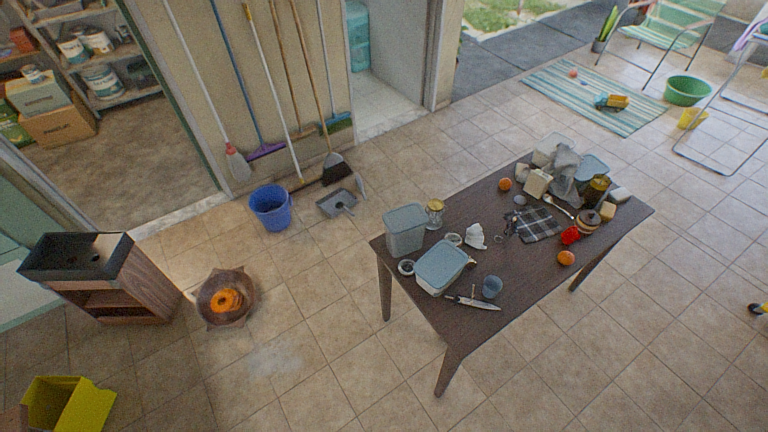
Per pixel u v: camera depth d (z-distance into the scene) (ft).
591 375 6.156
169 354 6.533
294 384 6.162
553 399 5.930
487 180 5.667
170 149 10.244
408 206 4.557
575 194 5.276
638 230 8.086
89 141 10.556
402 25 10.155
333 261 7.730
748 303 6.926
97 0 10.013
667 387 6.010
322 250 7.918
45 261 5.684
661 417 5.732
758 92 11.438
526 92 11.715
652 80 12.015
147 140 10.529
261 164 8.764
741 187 8.854
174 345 6.637
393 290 7.261
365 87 12.073
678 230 8.064
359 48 12.091
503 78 12.289
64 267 5.614
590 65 12.717
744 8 14.656
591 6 15.955
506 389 6.043
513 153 9.840
